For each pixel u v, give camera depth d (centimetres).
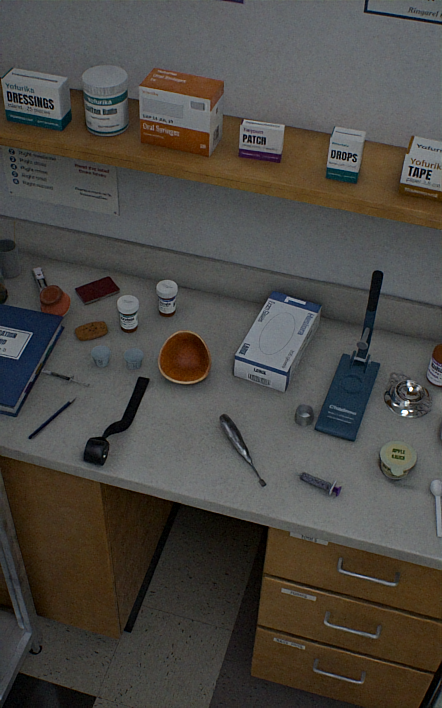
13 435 192.9
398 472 182.7
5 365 202.1
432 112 177.7
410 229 198.5
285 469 188.6
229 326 218.1
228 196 206.6
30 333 209.4
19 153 214.4
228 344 213.8
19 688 245.4
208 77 186.7
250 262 218.5
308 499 183.4
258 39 177.5
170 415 198.0
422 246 200.7
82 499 200.2
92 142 182.5
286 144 183.7
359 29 170.1
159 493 185.9
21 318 212.9
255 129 174.6
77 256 230.8
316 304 214.3
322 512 181.3
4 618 243.9
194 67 186.0
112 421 196.4
